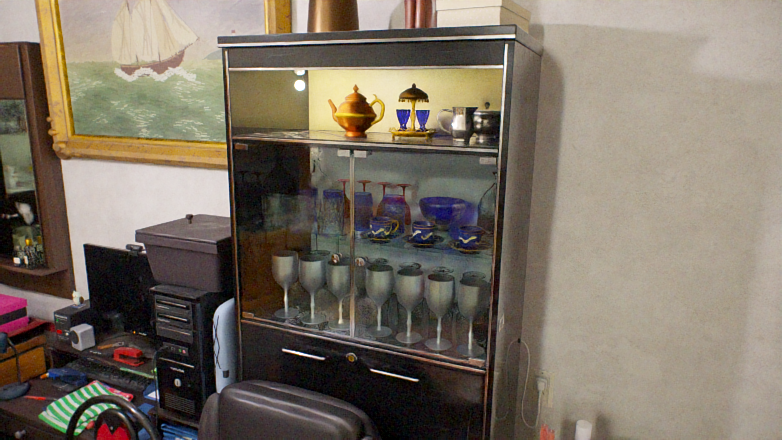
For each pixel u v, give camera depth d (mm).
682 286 1448
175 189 2106
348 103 1418
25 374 2315
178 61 1956
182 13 1903
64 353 2098
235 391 1336
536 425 1662
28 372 2326
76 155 2197
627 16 1378
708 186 1379
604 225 1498
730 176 1356
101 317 2137
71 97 2214
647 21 1363
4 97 2245
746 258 1376
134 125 2108
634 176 1443
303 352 1476
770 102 1293
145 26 1982
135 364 1966
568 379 1623
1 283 2636
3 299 2314
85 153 2185
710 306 1431
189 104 1977
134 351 1966
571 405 1635
